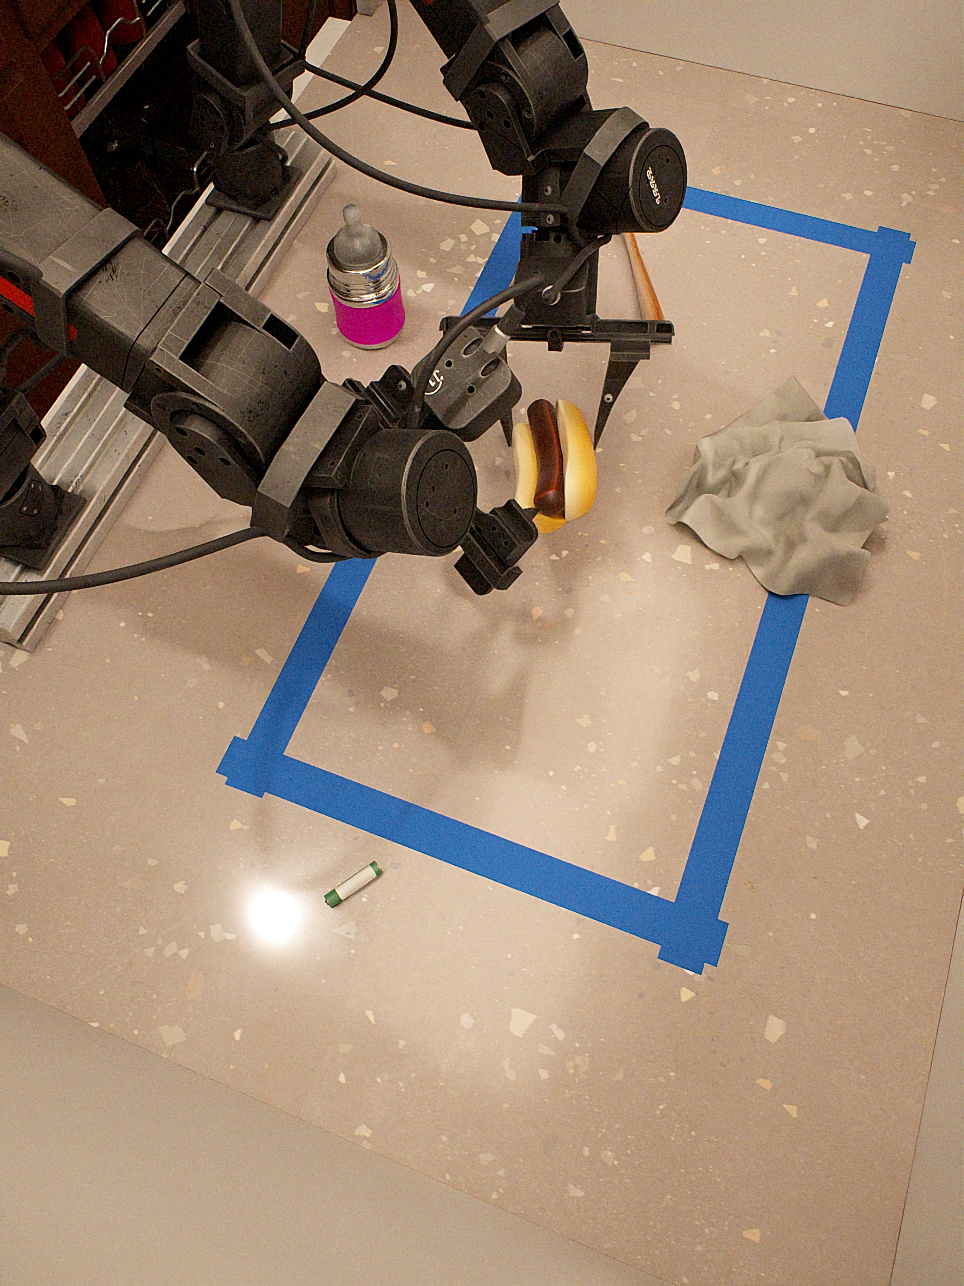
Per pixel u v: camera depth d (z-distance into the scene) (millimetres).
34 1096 351
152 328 428
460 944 668
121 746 736
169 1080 546
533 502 676
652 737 727
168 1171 324
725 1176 604
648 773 715
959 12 914
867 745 720
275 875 691
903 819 695
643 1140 614
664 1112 620
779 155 987
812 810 700
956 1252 511
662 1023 643
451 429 523
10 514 717
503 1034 643
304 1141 532
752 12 984
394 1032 645
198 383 430
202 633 775
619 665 753
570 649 760
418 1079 632
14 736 742
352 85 805
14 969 669
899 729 724
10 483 673
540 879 685
